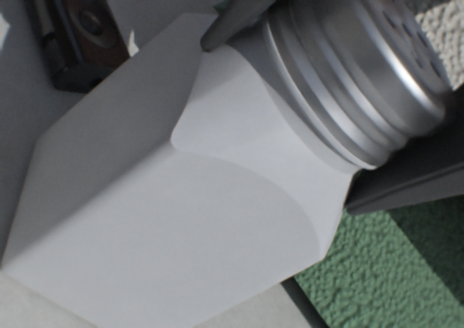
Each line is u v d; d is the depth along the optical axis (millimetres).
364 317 228
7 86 179
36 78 190
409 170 130
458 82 186
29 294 150
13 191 162
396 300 231
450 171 121
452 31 184
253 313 215
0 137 168
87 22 199
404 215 240
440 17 183
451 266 246
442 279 243
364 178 143
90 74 195
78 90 200
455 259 248
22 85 184
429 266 242
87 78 196
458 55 185
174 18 277
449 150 125
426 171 125
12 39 190
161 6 273
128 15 249
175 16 278
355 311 228
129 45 239
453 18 183
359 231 230
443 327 240
